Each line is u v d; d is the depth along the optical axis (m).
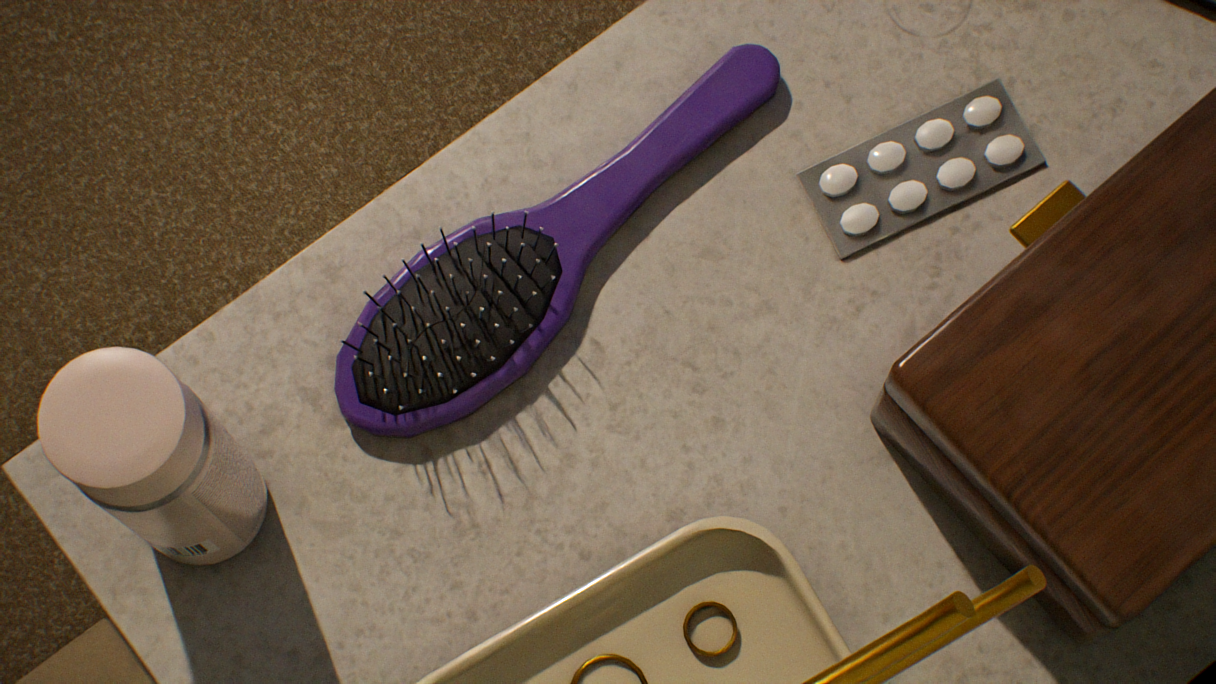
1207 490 0.734
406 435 0.808
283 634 0.799
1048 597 0.779
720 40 0.859
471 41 1.723
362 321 0.817
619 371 0.824
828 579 0.802
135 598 0.803
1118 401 0.742
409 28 1.726
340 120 1.706
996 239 0.836
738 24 0.861
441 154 0.848
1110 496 0.733
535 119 0.851
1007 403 0.742
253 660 0.797
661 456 0.815
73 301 1.669
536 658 0.788
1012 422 0.740
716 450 0.815
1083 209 0.760
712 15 0.862
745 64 0.842
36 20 1.730
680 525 0.808
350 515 0.810
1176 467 0.736
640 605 0.792
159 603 0.802
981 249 0.835
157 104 1.711
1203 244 0.756
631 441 0.817
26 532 1.622
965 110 0.844
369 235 0.839
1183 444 0.738
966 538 0.806
